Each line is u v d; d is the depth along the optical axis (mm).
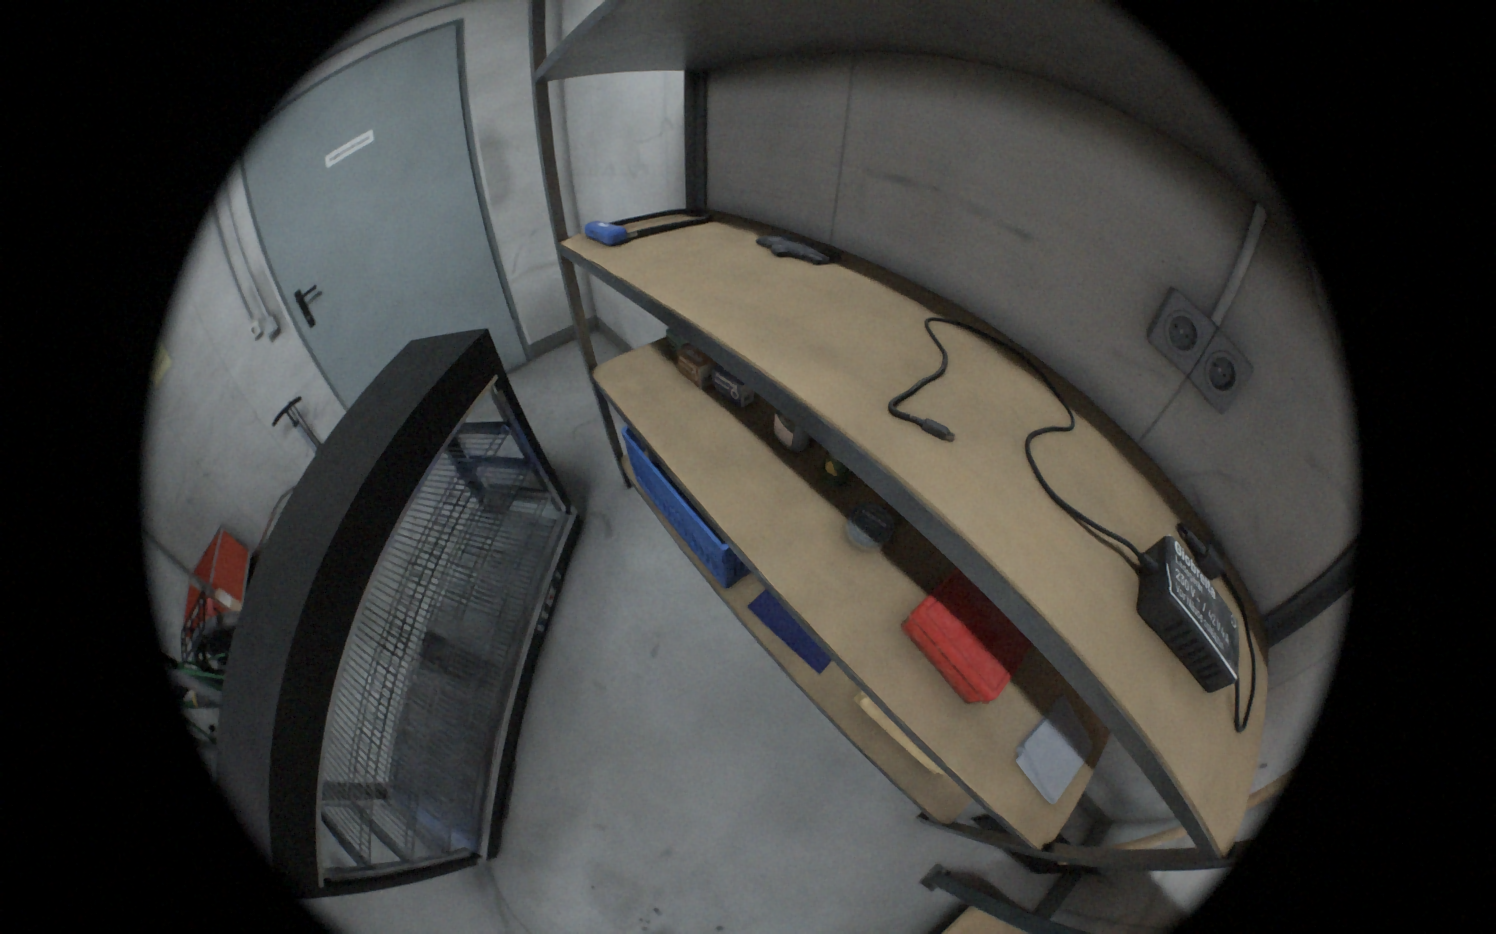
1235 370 137
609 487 1347
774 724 896
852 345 360
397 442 432
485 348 618
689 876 607
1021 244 339
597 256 534
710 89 504
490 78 592
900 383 326
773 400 335
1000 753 417
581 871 571
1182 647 144
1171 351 212
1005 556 220
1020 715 452
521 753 767
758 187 628
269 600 212
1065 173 222
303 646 217
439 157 734
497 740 701
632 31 199
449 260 1131
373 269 852
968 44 142
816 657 882
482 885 446
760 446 785
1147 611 172
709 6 152
